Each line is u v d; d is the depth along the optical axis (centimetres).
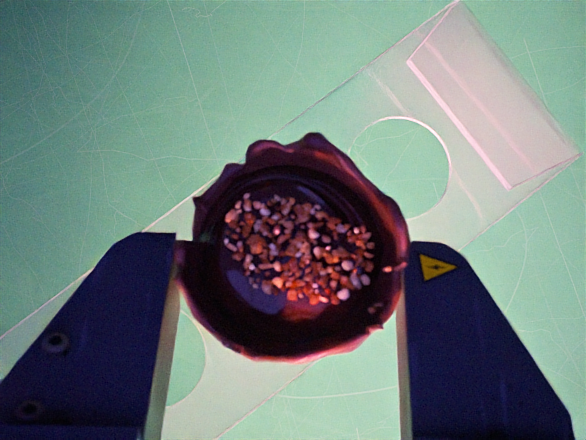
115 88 67.8
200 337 65.5
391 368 64.6
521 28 66.9
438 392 27.6
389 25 67.4
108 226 66.7
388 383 64.5
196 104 67.4
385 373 64.6
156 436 28.7
